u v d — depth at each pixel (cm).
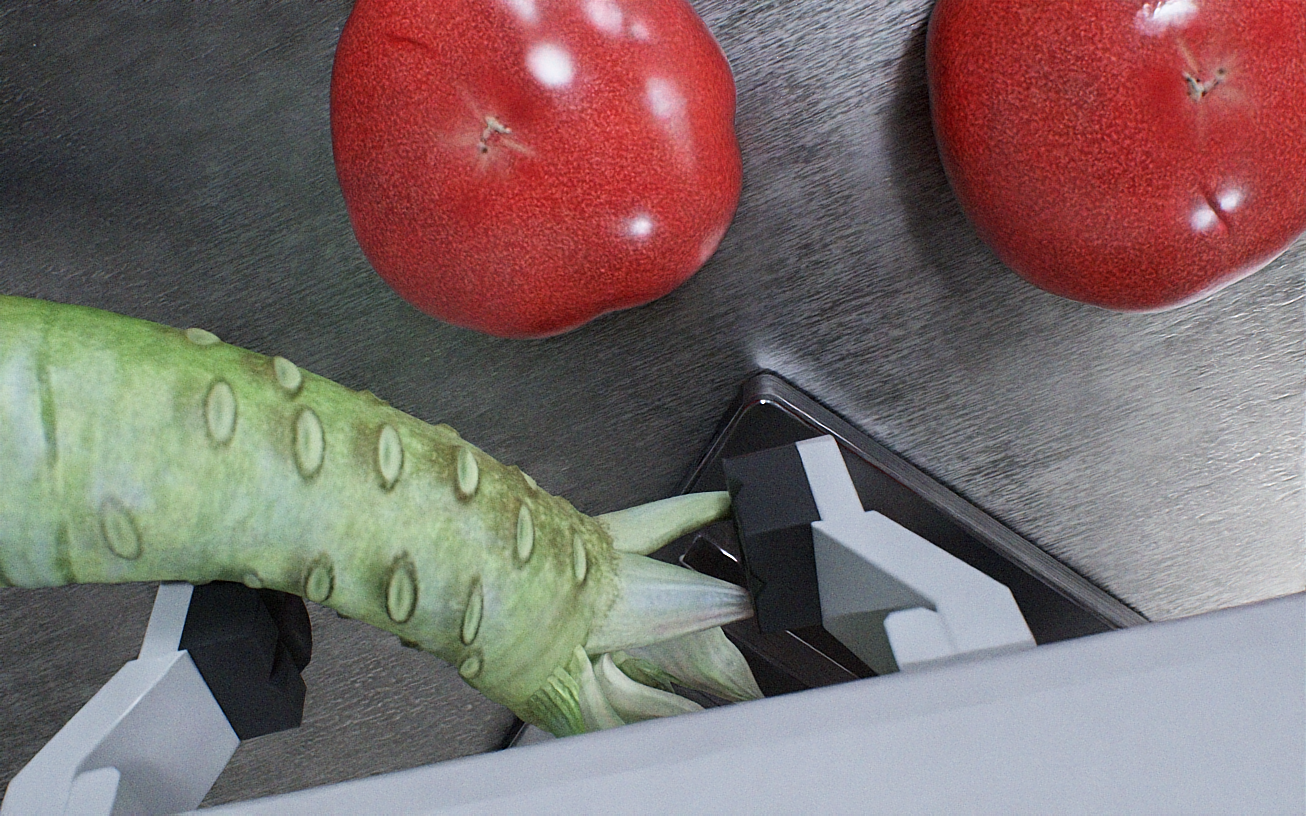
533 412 30.0
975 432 28.7
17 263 30.9
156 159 29.7
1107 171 21.7
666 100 23.0
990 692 10.8
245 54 28.8
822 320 28.5
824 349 28.6
